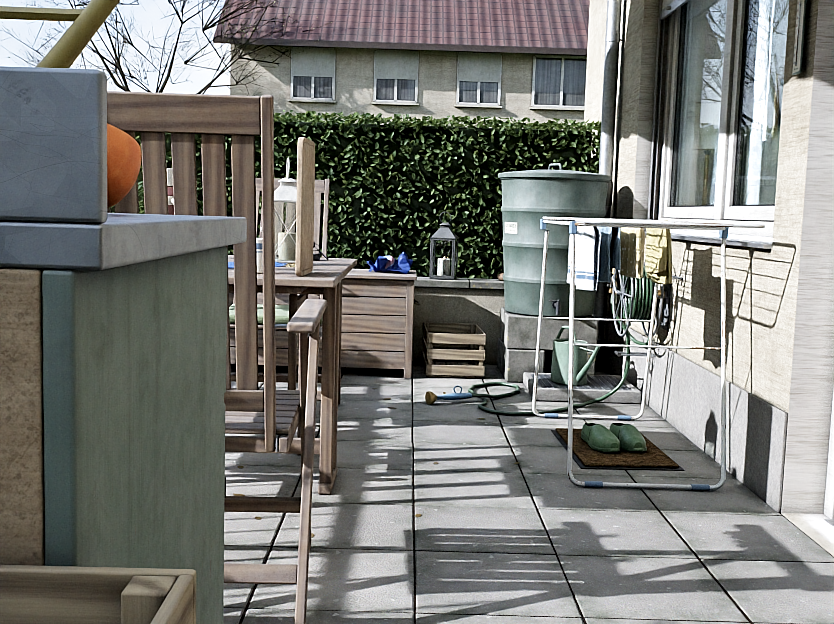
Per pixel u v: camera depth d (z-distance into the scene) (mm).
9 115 497
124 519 611
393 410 4358
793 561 2586
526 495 3108
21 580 503
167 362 709
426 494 3086
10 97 496
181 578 497
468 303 5723
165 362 704
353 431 3923
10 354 510
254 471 3289
